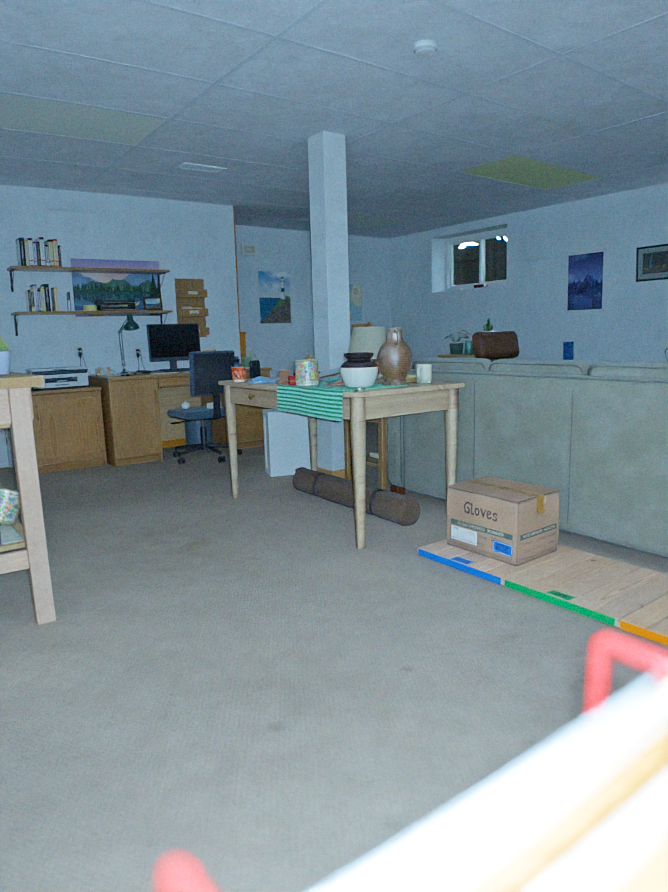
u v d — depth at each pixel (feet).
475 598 7.831
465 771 4.683
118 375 17.169
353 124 12.660
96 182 16.461
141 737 5.197
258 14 8.109
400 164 15.779
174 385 17.440
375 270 27.766
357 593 8.102
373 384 10.513
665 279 18.392
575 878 0.791
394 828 4.141
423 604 7.707
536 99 11.407
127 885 3.709
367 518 11.448
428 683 5.931
